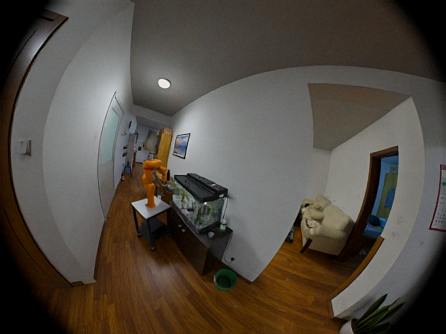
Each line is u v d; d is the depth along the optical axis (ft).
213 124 3.879
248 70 2.627
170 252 2.558
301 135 1.788
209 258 1.880
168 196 3.789
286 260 2.613
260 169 2.411
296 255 2.774
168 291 0.907
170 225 3.466
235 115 3.171
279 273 1.951
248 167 2.645
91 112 0.909
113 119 2.775
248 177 2.604
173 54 1.905
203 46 1.710
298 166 1.793
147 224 2.192
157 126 14.644
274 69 2.200
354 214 1.788
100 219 1.489
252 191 2.466
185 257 2.464
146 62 1.934
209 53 2.021
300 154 1.786
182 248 2.609
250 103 2.815
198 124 4.690
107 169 2.968
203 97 4.932
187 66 2.645
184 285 1.313
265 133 2.419
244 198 2.586
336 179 4.968
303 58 1.267
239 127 3.004
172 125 8.042
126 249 1.546
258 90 2.644
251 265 1.911
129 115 5.820
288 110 2.009
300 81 1.695
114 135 3.549
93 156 1.488
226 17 0.717
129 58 1.346
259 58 1.938
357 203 1.842
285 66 1.881
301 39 0.752
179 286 1.218
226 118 3.435
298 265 2.093
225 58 2.216
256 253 1.958
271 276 1.883
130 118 6.625
